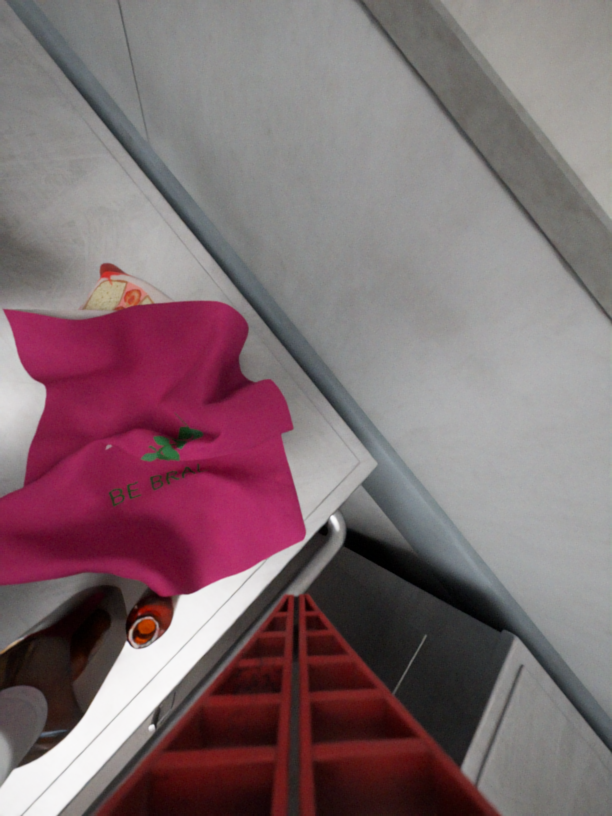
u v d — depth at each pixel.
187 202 0.380
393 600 0.505
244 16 0.192
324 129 0.198
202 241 0.396
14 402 0.220
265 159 0.252
